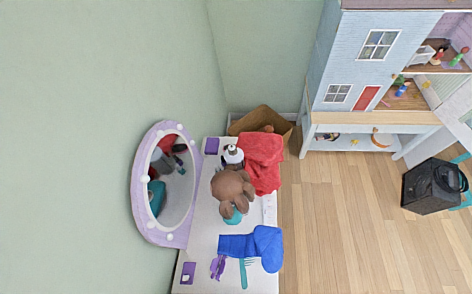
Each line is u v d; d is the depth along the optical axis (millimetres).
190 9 806
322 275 1179
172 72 658
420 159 1413
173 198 586
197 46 897
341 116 1160
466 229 1300
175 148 594
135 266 481
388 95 1228
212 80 1167
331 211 1373
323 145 1503
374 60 872
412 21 732
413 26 747
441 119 1125
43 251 277
